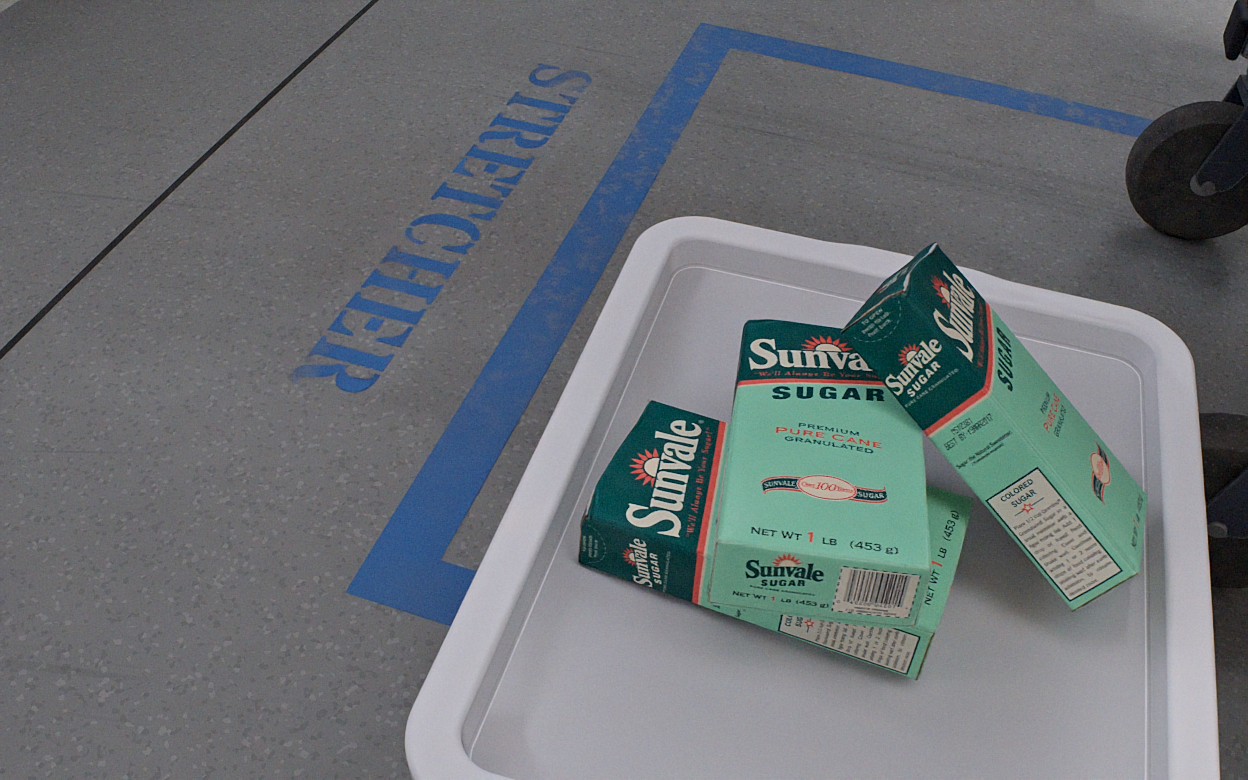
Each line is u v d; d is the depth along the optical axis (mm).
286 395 989
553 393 1005
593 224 1175
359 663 809
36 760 742
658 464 614
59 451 932
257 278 1096
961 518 591
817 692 575
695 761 543
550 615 593
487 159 1249
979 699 573
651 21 1487
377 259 1123
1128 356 744
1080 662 587
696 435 630
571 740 545
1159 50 1514
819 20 1512
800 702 570
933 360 559
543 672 570
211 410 973
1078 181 1276
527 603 591
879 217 1207
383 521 899
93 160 1223
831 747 553
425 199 1194
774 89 1380
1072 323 745
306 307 1069
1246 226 1234
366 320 1060
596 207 1196
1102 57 1488
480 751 537
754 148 1288
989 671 585
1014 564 634
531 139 1280
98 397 977
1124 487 599
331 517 899
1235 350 1087
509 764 533
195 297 1073
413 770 505
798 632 579
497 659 558
